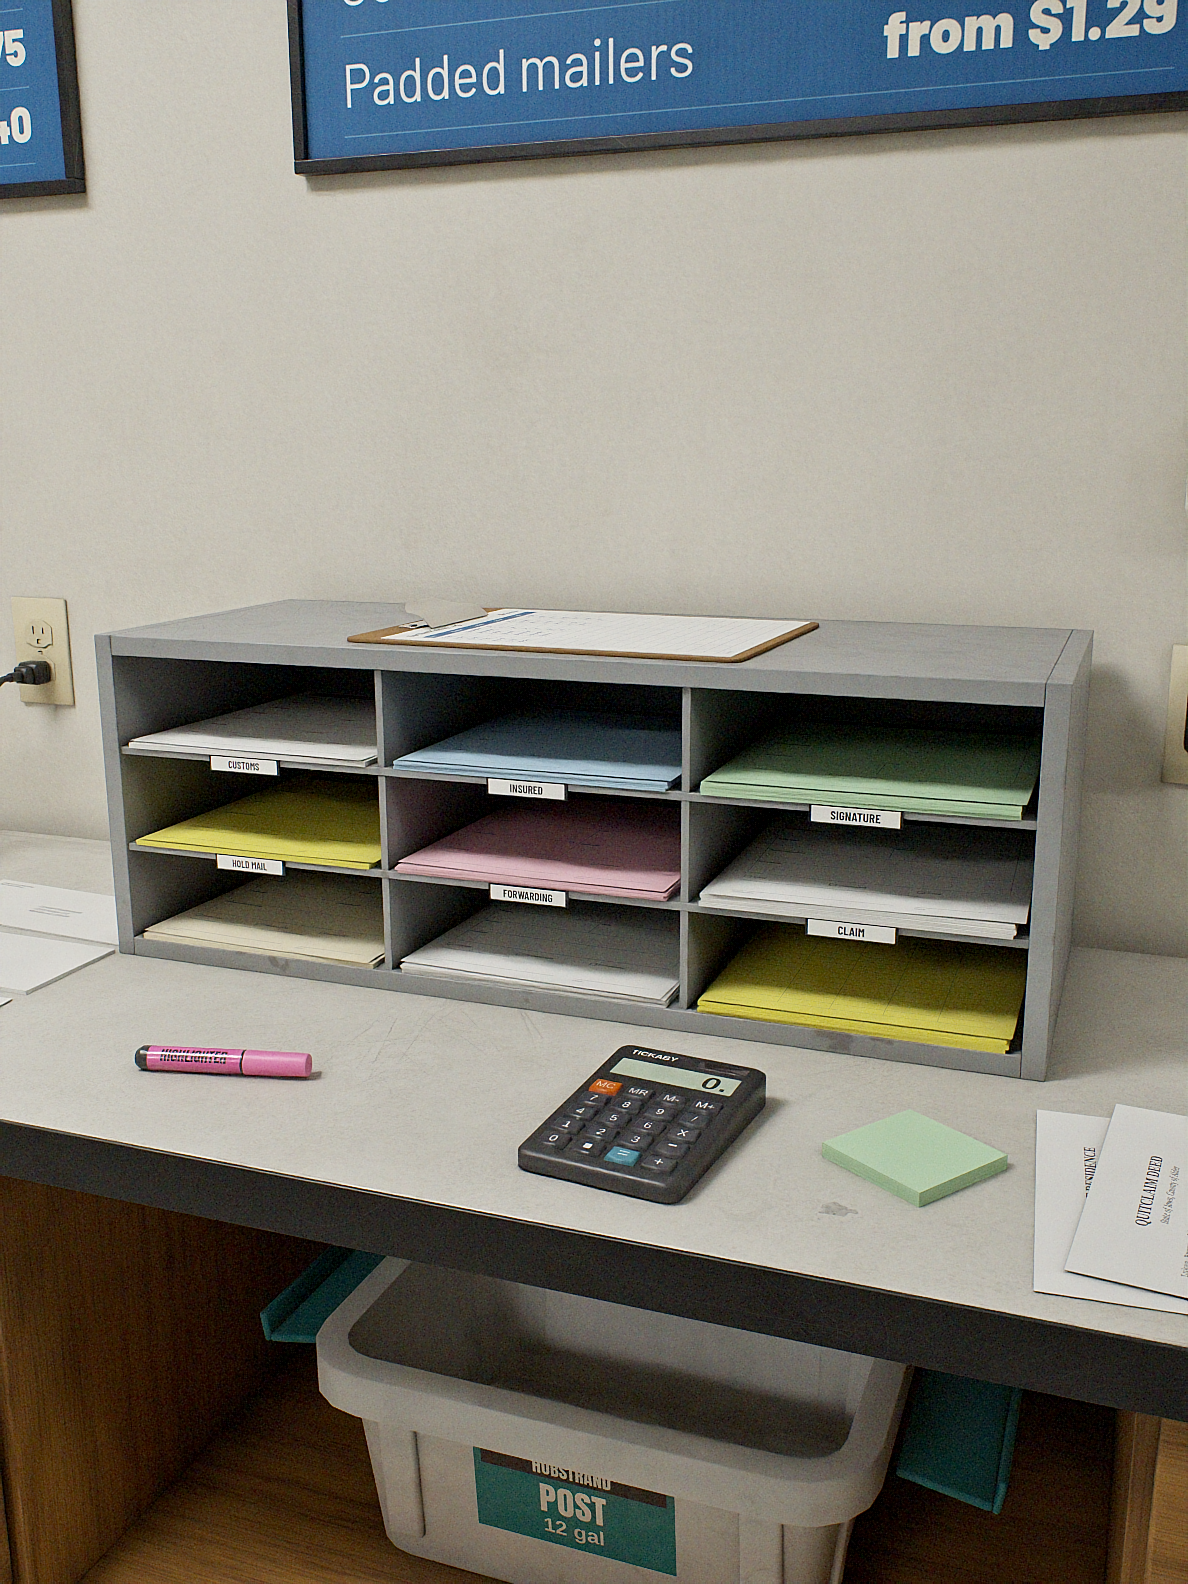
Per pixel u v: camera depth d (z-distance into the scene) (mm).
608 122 1257
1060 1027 1083
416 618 1286
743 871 1099
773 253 1243
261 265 1412
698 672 1014
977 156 1172
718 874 1127
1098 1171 863
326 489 1439
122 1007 1127
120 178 1445
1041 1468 1246
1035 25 1128
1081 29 1118
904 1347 751
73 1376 1104
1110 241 1152
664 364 1296
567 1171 857
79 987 1169
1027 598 1230
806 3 1182
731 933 1180
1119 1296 740
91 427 1518
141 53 1409
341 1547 1160
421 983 1147
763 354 1264
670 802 1321
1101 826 1249
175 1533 1175
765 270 1248
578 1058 1031
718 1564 1041
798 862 1124
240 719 1294
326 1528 1180
